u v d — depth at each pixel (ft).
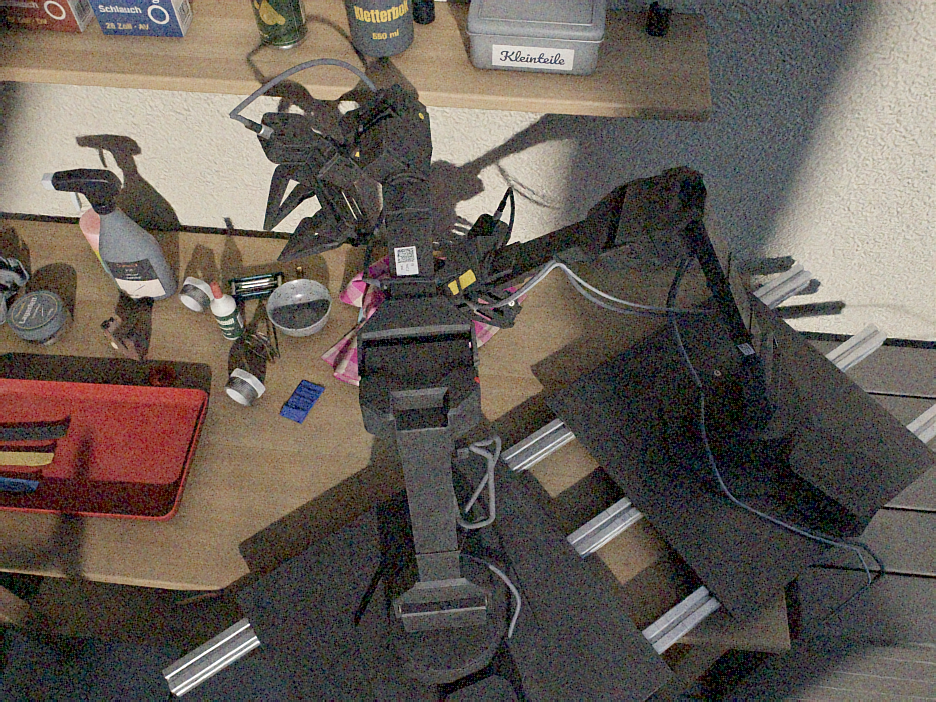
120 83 3.079
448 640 2.887
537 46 2.911
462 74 3.019
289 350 4.079
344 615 3.209
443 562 2.571
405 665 2.939
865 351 3.907
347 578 3.293
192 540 3.520
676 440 3.592
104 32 3.180
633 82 2.979
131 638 5.152
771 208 4.040
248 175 4.248
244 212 4.491
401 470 3.694
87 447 3.773
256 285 4.278
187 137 4.072
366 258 2.601
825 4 3.133
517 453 3.635
